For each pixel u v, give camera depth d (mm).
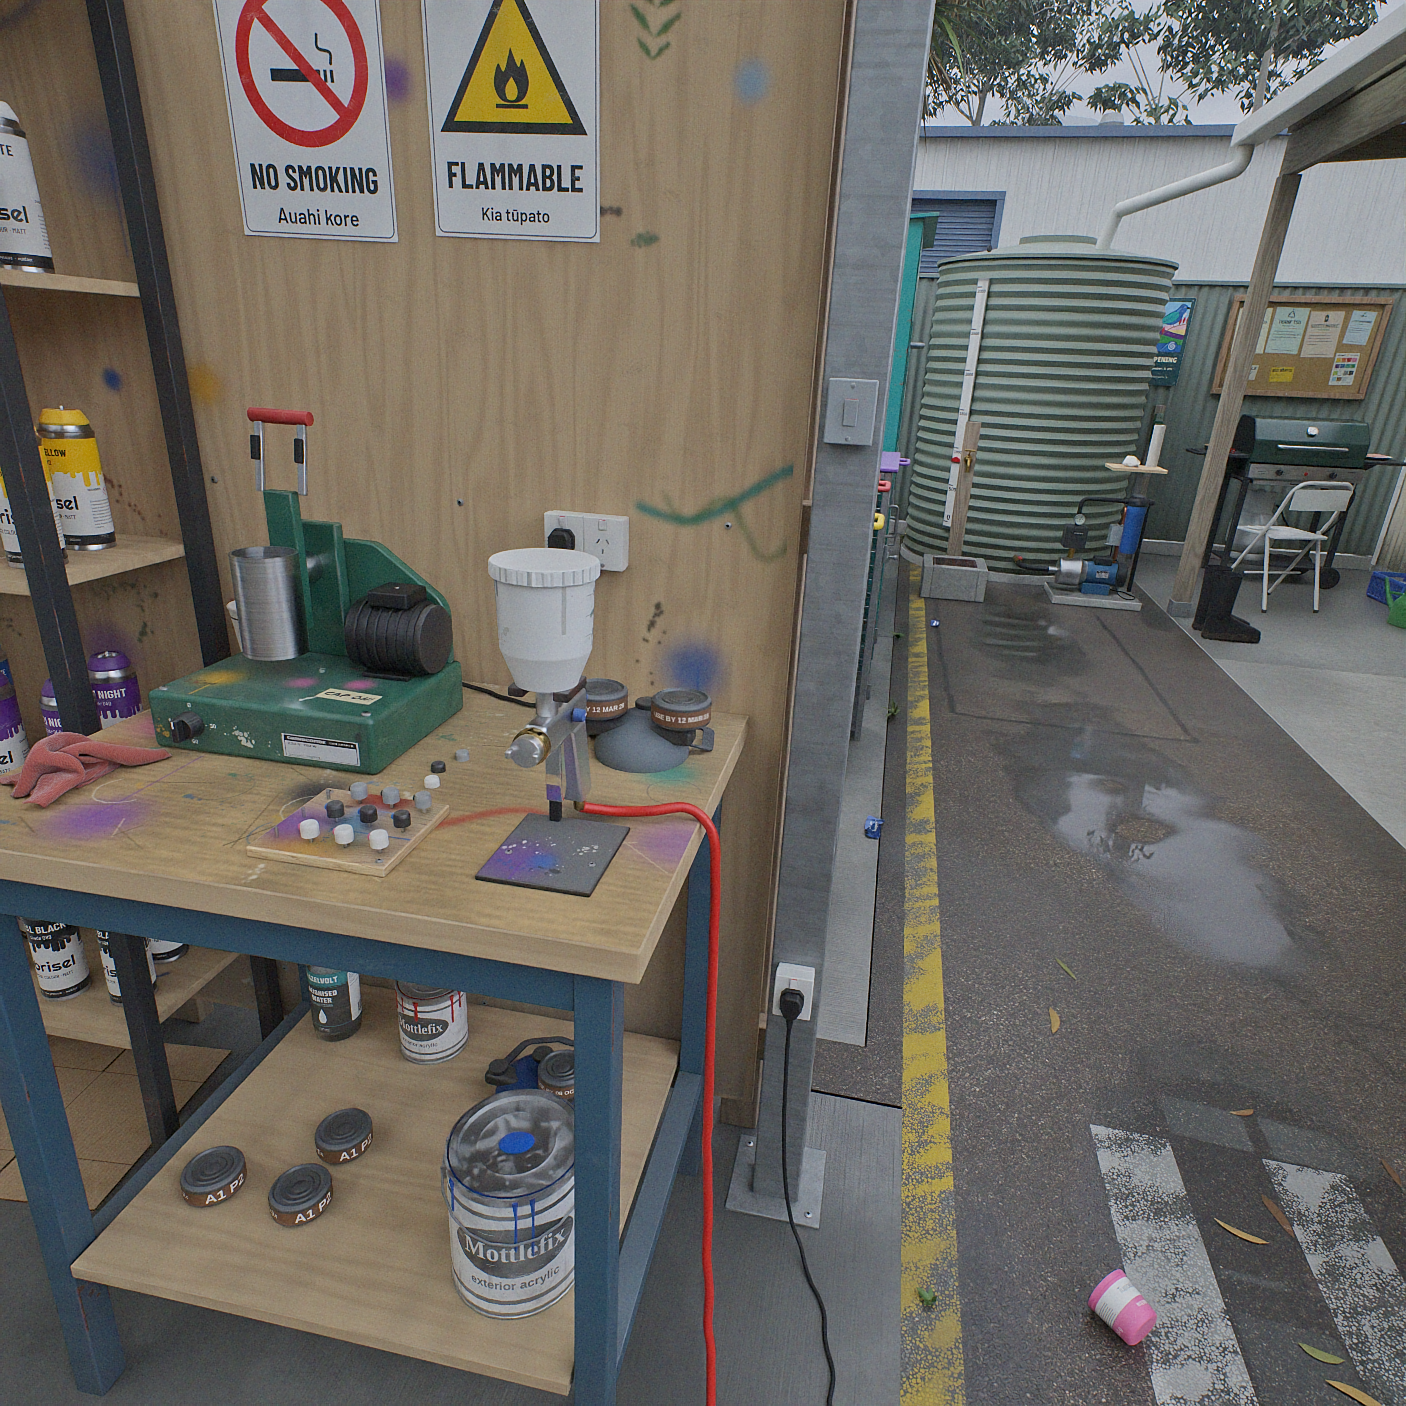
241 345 1337
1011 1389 1333
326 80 1190
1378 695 4325
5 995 1042
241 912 896
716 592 1322
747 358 1204
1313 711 4076
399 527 1387
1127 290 5583
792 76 1087
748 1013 1571
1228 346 6774
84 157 1289
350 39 1168
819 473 1158
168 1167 1313
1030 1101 1840
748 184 1134
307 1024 1587
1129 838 2890
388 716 1125
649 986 1594
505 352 1264
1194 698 4163
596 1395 1071
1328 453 6173
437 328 1271
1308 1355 1408
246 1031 1918
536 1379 1075
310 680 1200
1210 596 5169
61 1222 1162
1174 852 2821
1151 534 7354
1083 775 3318
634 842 999
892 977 2181
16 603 1576
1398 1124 1846
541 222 1195
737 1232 1536
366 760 1109
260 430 1170
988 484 6049
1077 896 2558
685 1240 1517
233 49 1200
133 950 1382
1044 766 3375
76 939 1509
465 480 1340
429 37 1149
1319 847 2901
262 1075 1476
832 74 1079
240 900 891
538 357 1257
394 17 1151
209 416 1386
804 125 1101
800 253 1149
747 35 1082
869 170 1034
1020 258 5592
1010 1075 1904
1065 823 2962
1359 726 3928
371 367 1309
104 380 1400
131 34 1221
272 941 935
